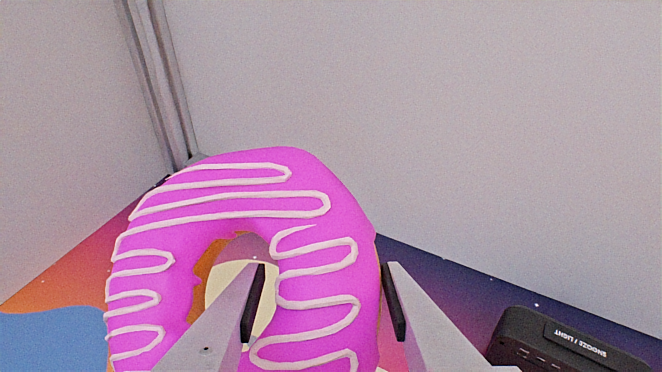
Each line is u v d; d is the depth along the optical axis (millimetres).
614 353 386
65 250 553
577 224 444
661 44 321
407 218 552
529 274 514
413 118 457
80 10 473
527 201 454
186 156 651
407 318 103
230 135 616
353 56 446
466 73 401
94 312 492
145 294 140
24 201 483
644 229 414
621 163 386
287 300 117
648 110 351
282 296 119
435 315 104
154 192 149
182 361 86
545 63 365
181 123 627
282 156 137
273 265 549
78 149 524
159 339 135
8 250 485
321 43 454
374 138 498
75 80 493
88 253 558
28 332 472
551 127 395
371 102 470
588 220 435
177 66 576
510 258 513
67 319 485
